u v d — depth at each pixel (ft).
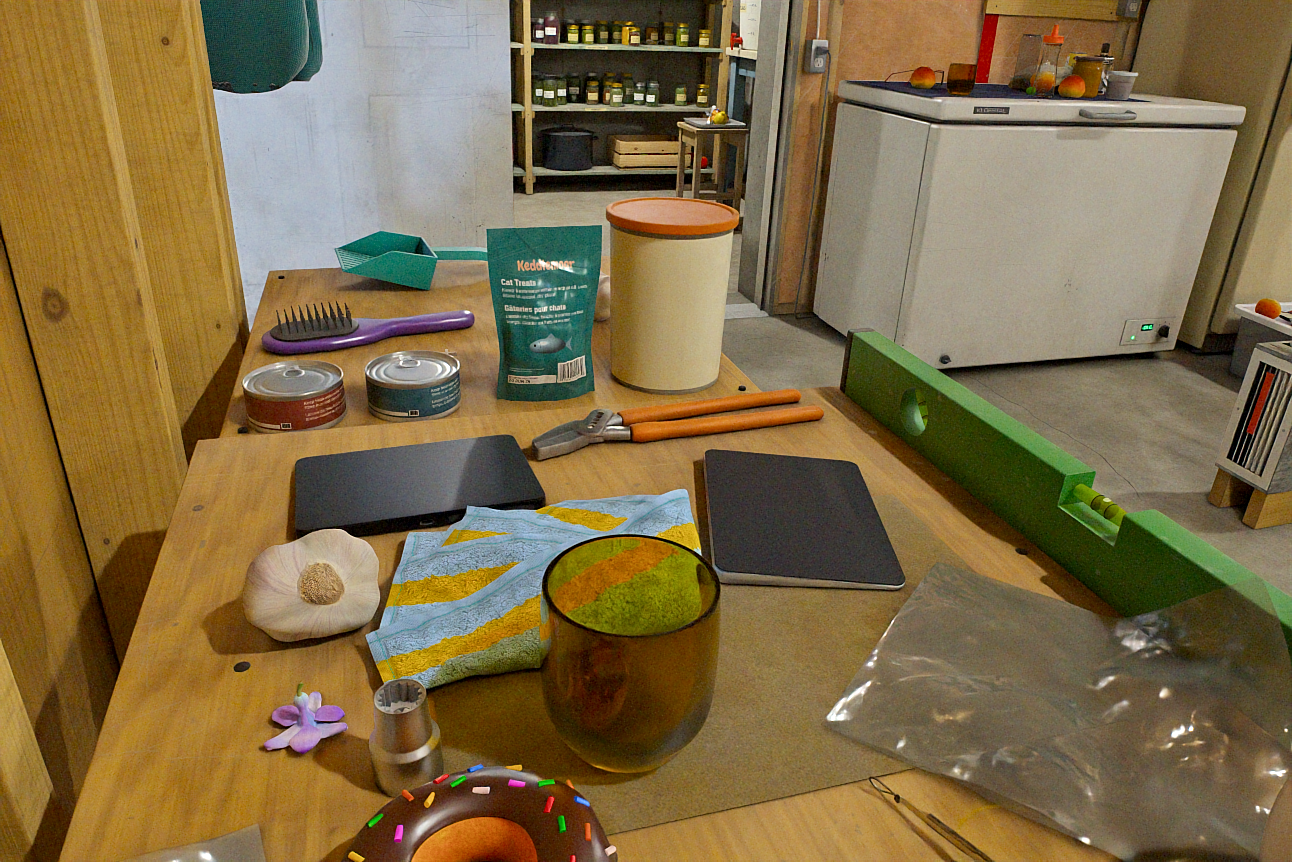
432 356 2.838
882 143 9.177
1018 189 8.760
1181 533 1.607
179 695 1.416
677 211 2.837
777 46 10.313
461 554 1.639
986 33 10.464
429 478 2.029
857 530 1.899
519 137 18.036
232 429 2.573
